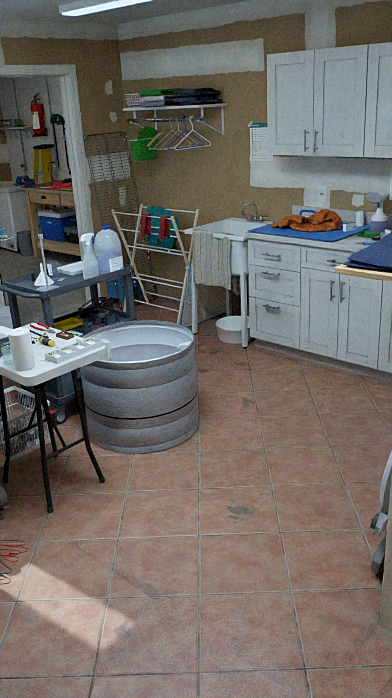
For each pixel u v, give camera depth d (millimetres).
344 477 3137
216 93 4848
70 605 2426
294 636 2232
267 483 3123
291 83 4133
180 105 4896
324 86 3983
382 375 4142
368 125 3859
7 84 8294
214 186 5269
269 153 4410
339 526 2785
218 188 5247
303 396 3995
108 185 5762
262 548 2677
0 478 3287
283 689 2033
